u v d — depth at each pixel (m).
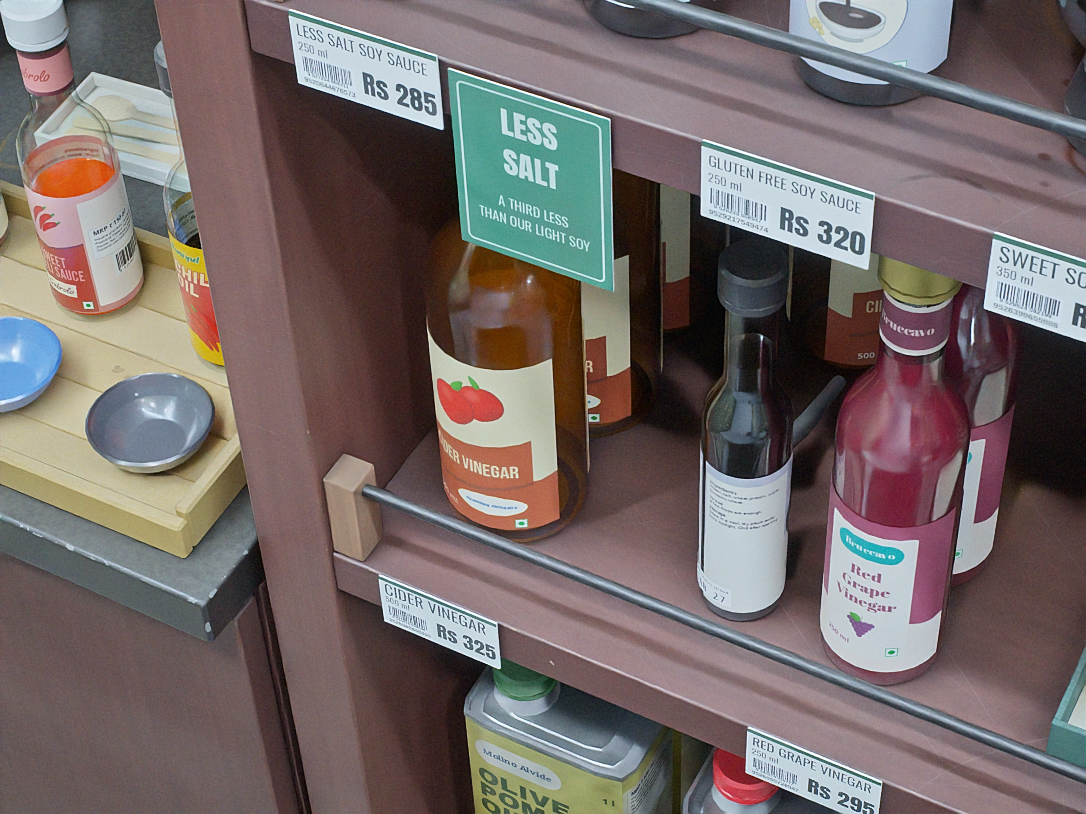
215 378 1.141
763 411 0.912
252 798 1.210
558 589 1.016
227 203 0.897
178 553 1.069
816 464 1.062
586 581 0.966
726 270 0.867
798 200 0.743
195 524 1.068
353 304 0.974
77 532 1.086
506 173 0.804
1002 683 0.972
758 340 0.911
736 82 0.771
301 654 1.106
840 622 0.955
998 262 0.718
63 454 1.110
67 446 1.113
